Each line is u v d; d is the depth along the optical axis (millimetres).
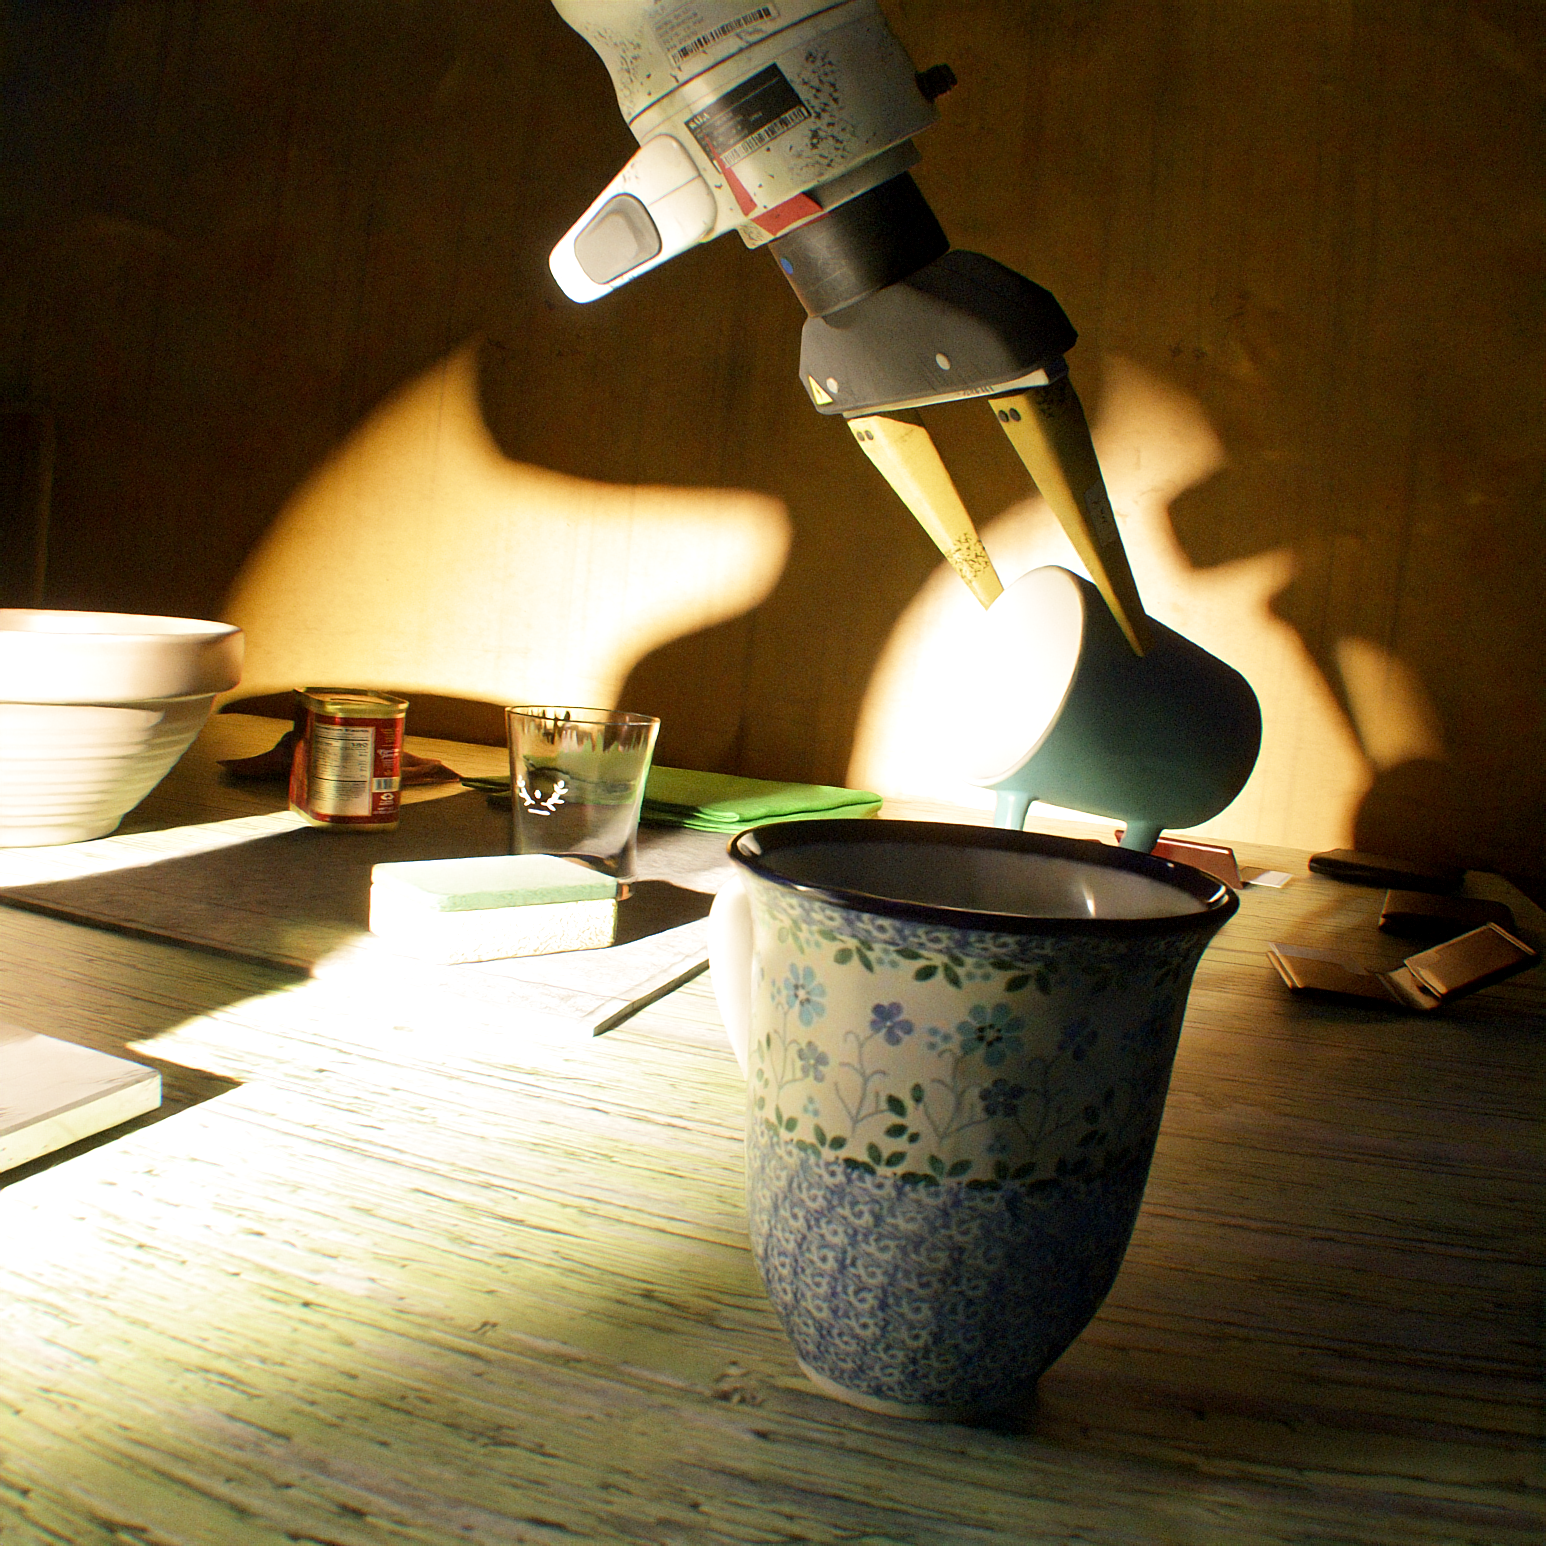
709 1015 558
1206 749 477
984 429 1241
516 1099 444
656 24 380
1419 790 1161
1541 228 1082
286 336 1443
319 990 535
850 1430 271
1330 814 1185
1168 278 1181
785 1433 269
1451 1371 302
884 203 415
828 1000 259
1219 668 490
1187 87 1157
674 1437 263
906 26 1223
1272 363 1163
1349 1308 336
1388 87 1106
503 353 1370
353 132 1399
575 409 1352
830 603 1297
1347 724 1174
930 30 1217
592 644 1369
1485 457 1118
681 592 1338
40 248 1540
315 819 834
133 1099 383
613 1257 341
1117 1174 264
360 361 1418
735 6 373
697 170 402
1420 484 1137
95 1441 232
